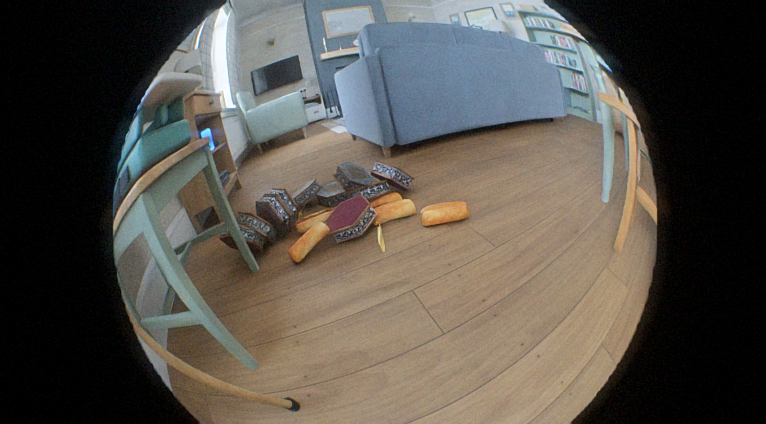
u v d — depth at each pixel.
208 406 0.280
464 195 0.898
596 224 0.580
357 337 0.484
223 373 0.397
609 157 0.553
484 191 0.897
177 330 0.507
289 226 0.896
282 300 0.610
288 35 3.366
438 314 0.497
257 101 3.831
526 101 1.520
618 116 1.328
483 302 0.494
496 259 0.593
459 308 0.497
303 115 2.611
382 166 0.902
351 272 0.664
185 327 0.525
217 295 0.656
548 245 0.580
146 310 0.394
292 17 3.141
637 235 0.437
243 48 3.098
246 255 0.699
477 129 1.720
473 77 1.300
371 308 0.547
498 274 0.549
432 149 1.429
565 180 0.856
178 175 0.353
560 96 1.640
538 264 0.537
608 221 0.567
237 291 0.664
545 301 0.440
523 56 1.330
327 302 0.584
